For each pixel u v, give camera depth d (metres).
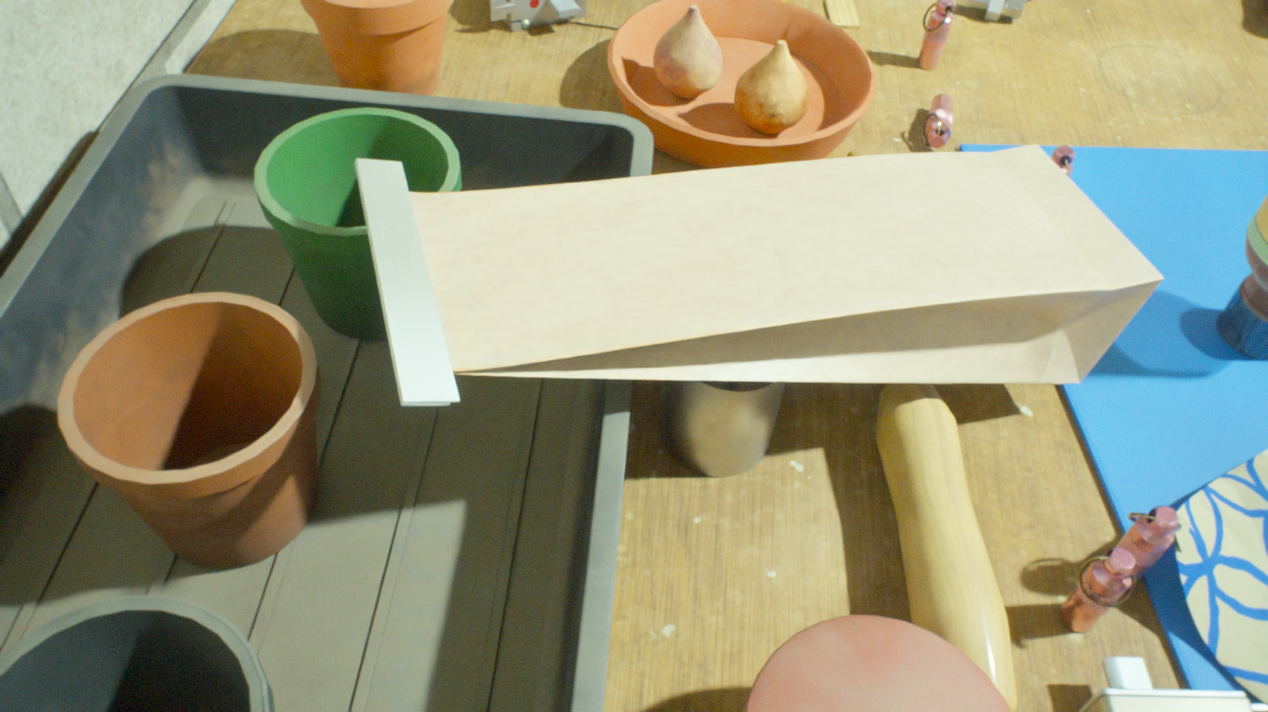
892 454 0.351
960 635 0.300
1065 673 0.322
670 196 0.344
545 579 0.327
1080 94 0.542
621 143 0.417
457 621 0.315
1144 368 0.408
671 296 0.306
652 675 0.312
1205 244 0.462
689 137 0.458
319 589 0.319
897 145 0.500
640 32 0.518
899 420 0.355
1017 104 0.531
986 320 0.355
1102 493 0.369
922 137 0.504
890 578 0.340
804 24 0.531
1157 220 0.471
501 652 0.310
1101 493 0.369
